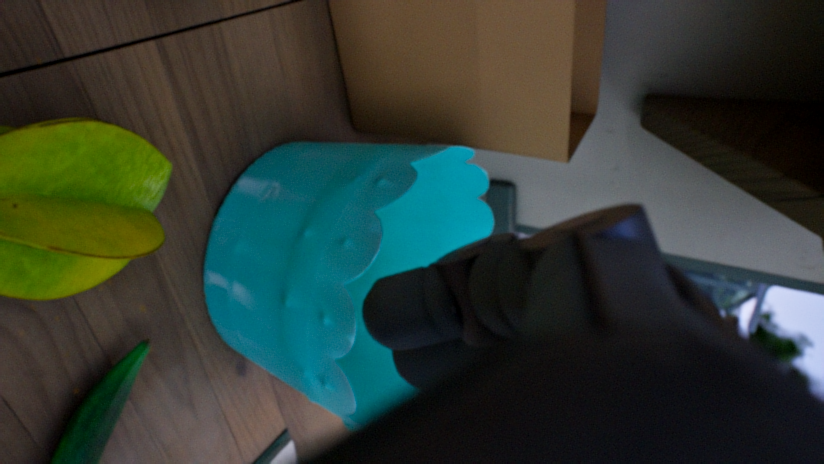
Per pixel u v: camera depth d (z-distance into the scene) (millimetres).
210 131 305
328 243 267
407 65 364
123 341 281
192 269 312
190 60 285
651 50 395
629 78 413
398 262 441
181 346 316
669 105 380
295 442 440
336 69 394
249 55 319
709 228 438
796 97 363
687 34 378
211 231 315
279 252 282
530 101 332
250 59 321
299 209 288
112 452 289
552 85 319
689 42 379
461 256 83
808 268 414
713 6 362
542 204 512
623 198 465
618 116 432
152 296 292
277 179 311
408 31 349
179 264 304
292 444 421
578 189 483
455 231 414
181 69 281
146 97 267
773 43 355
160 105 274
